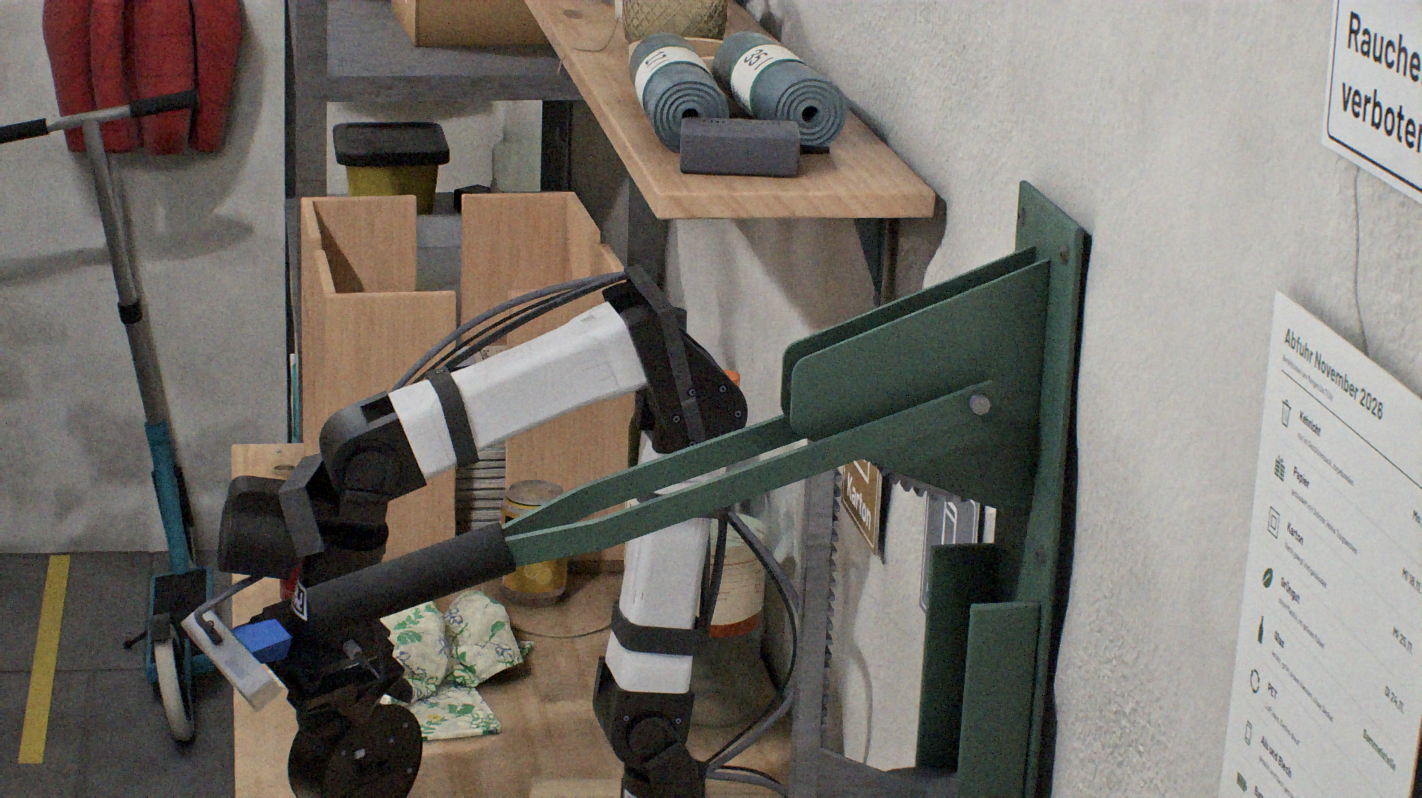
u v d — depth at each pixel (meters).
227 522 1.931
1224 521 1.340
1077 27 1.548
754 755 2.310
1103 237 1.522
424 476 1.932
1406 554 1.104
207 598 4.620
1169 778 1.430
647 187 1.877
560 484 2.667
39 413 4.947
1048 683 1.647
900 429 1.587
